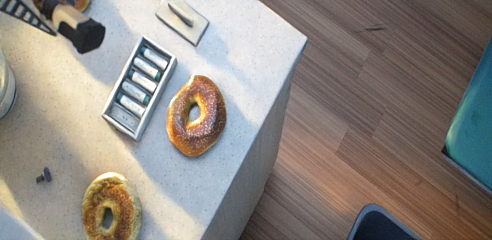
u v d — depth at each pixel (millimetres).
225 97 956
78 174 936
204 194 927
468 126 1297
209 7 987
